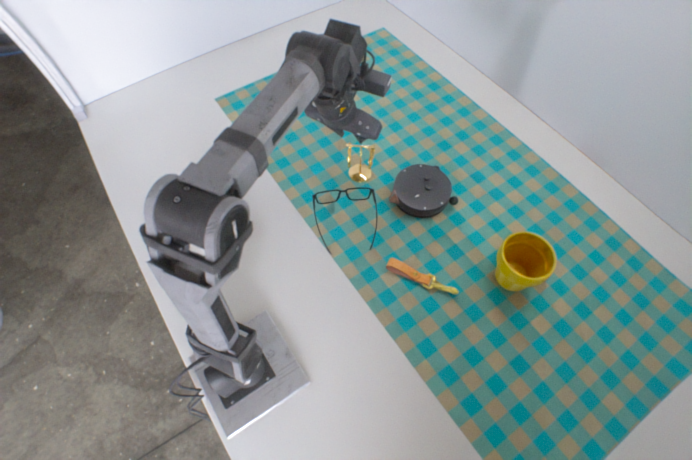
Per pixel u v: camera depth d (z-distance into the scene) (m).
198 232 0.371
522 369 0.729
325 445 0.667
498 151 0.993
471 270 0.829
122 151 0.994
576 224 0.886
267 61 1.169
